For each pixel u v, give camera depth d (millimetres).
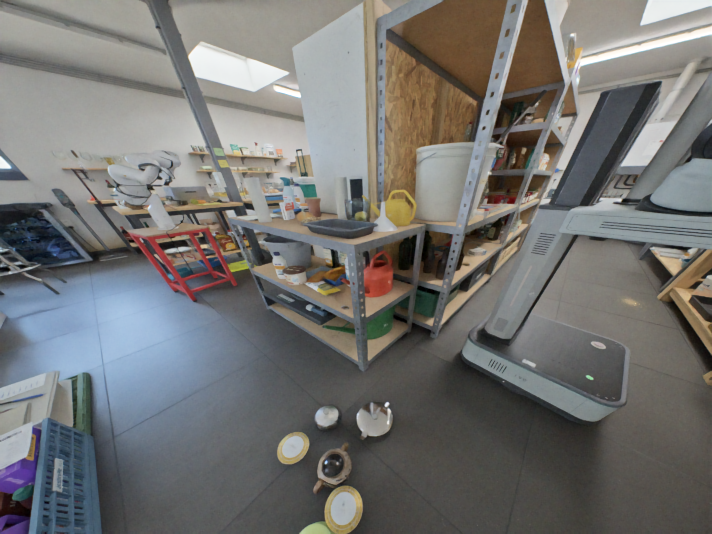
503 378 979
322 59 897
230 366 1163
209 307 1719
